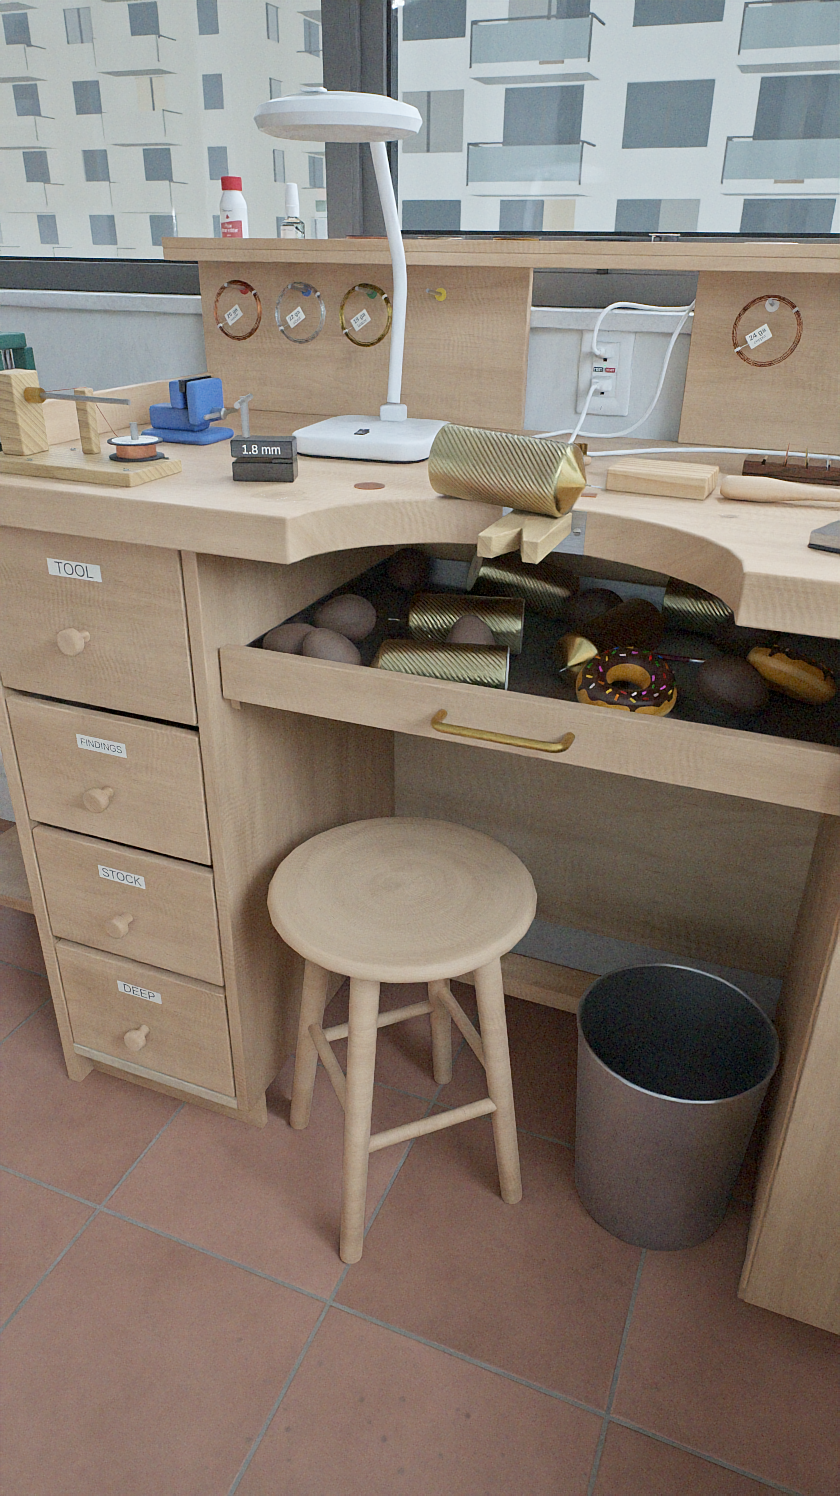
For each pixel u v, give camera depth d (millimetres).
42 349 1606
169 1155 1348
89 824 1211
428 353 1330
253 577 1092
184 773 1114
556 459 871
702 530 860
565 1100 1445
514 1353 1112
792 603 748
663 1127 1113
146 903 1234
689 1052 1331
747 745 867
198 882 1181
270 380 1433
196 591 999
